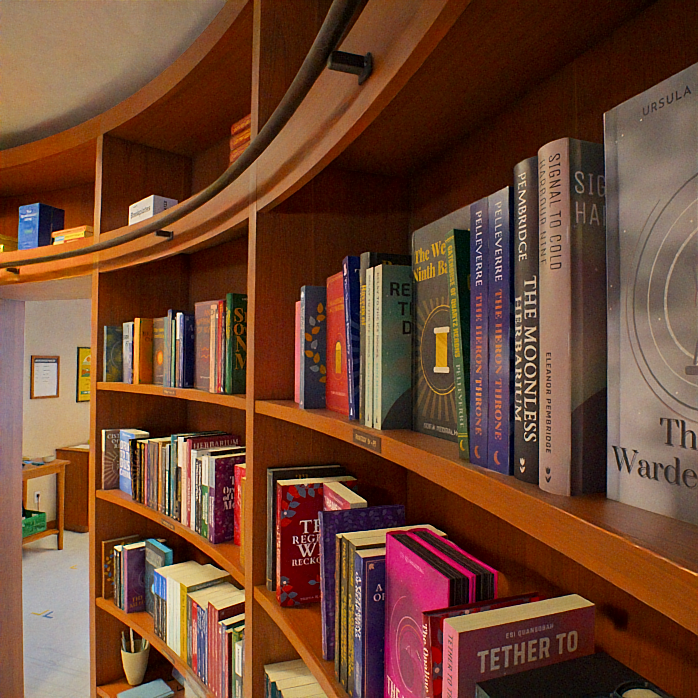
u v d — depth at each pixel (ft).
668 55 1.902
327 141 2.553
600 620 2.169
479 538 3.024
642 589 0.750
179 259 6.797
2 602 8.671
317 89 2.701
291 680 3.369
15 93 6.341
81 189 7.972
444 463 1.460
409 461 1.698
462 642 1.478
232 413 6.010
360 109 2.169
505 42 2.241
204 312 4.795
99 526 6.081
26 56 5.546
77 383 19.620
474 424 1.387
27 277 6.943
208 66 4.728
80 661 10.360
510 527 2.758
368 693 2.219
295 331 3.503
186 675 4.632
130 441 5.716
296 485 3.280
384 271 2.095
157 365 5.598
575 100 2.356
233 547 4.263
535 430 1.161
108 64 5.742
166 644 5.070
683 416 0.884
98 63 5.718
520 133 2.728
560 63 2.391
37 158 6.922
